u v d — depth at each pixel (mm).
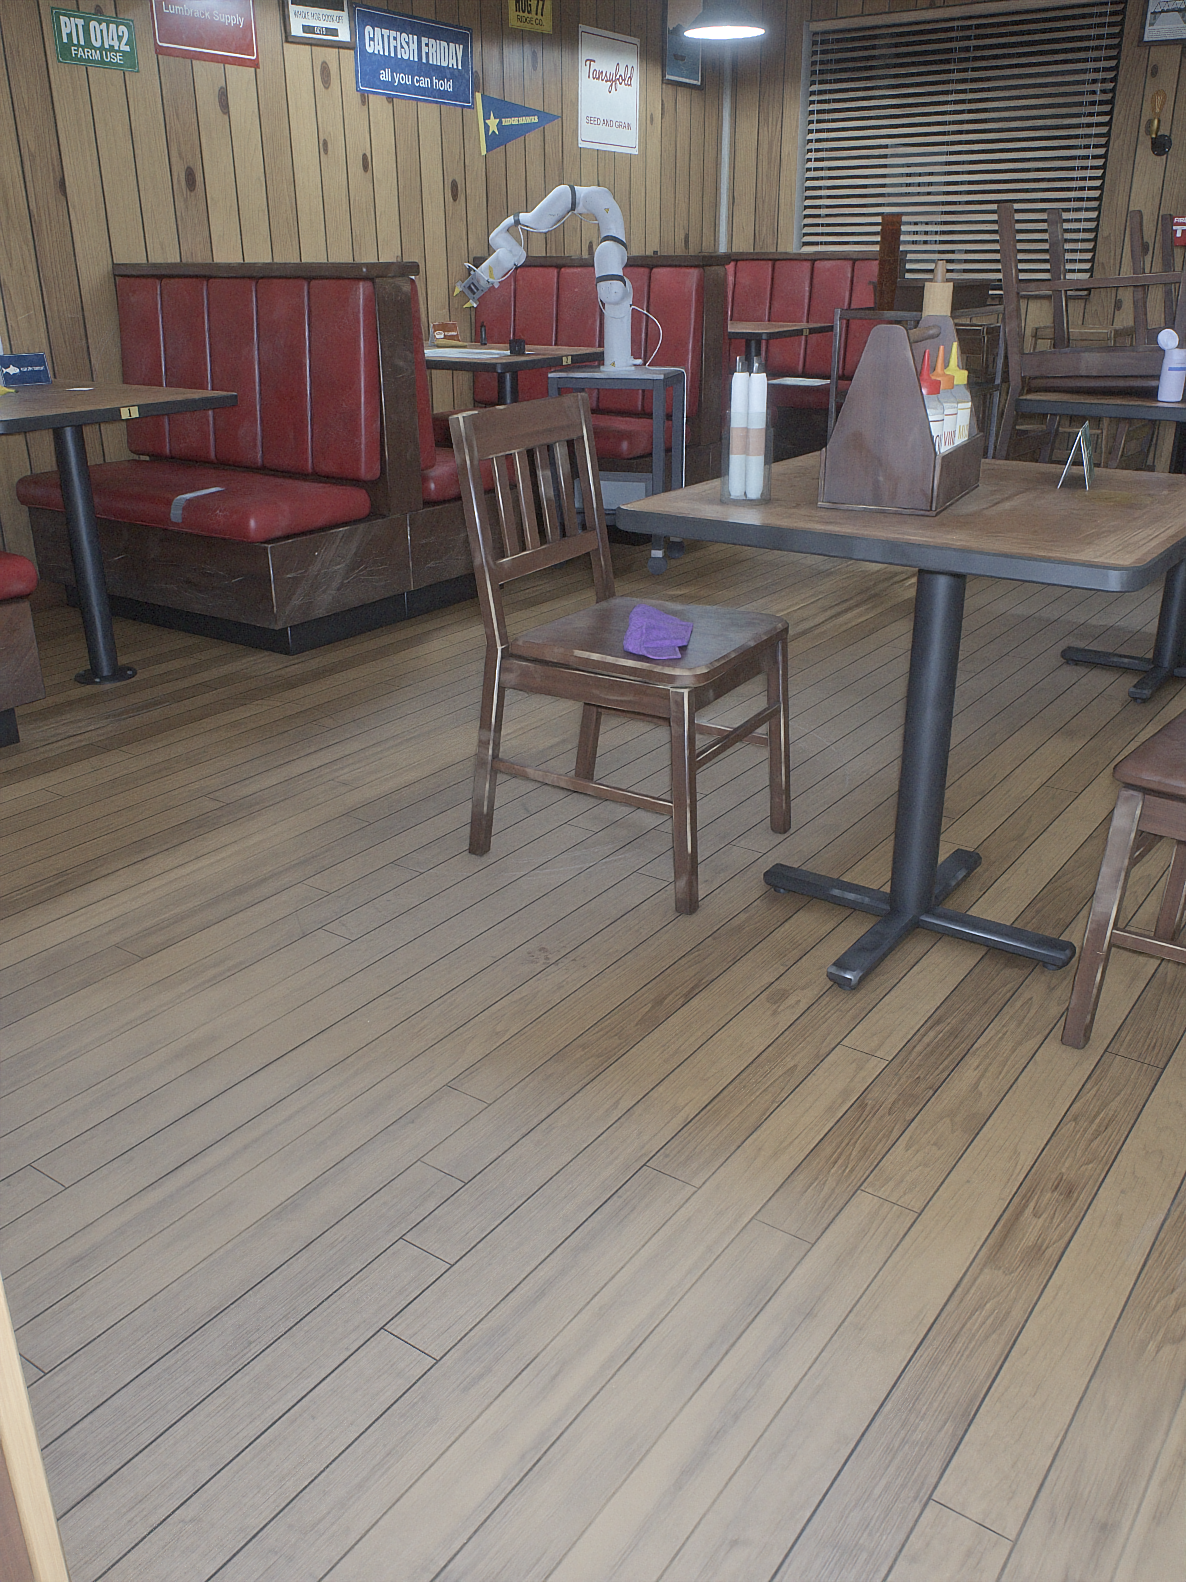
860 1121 1820
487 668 2451
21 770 3085
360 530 3999
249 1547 1232
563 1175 1721
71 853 2657
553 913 2397
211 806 2874
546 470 2535
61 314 4307
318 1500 1278
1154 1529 1240
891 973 2188
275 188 4880
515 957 2250
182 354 4301
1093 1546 1224
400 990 2154
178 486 3988
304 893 2481
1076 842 2657
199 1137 1802
